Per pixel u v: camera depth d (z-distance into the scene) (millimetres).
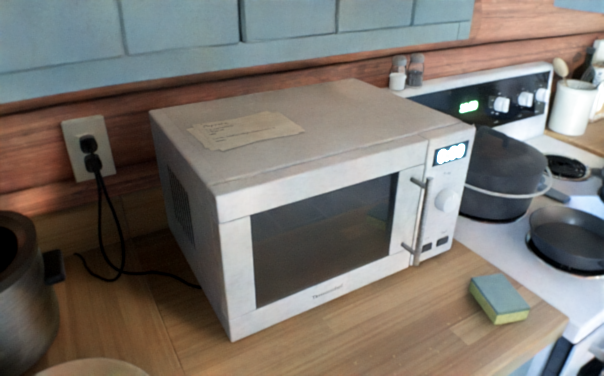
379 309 752
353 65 1086
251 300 650
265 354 668
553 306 756
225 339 693
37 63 443
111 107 829
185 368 645
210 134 699
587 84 1457
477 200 984
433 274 833
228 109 818
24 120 761
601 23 1560
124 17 468
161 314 739
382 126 745
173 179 753
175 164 707
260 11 544
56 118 785
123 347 676
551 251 857
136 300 768
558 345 791
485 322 726
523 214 1035
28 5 416
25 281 585
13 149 756
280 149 660
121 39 479
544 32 1414
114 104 832
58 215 828
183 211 747
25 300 587
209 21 517
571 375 815
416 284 808
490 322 726
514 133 1405
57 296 772
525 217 1030
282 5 555
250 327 675
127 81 519
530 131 1449
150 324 719
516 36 1355
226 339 693
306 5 572
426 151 715
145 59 518
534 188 984
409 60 1168
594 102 1548
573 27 1482
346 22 614
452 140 731
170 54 531
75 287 794
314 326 718
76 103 805
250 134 701
